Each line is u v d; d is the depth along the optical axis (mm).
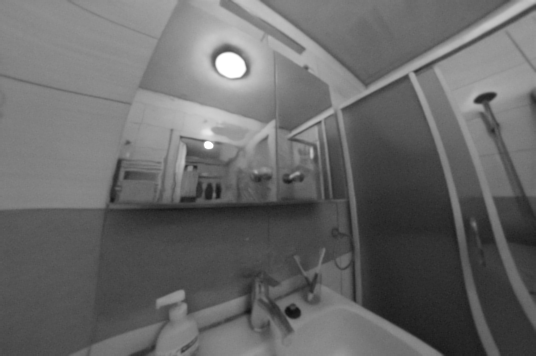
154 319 249
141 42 333
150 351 232
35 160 205
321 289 445
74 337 191
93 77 268
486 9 688
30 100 212
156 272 272
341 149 778
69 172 229
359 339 305
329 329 335
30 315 176
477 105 721
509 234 597
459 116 394
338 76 1001
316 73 818
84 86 258
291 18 793
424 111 466
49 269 192
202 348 242
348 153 729
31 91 214
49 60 232
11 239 179
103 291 220
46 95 224
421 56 967
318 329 325
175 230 309
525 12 312
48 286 188
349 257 636
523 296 278
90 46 271
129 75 309
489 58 686
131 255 257
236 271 361
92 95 265
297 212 514
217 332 282
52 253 197
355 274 614
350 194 694
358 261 613
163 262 283
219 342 258
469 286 328
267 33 498
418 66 478
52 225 204
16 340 169
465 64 762
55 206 210
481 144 705
